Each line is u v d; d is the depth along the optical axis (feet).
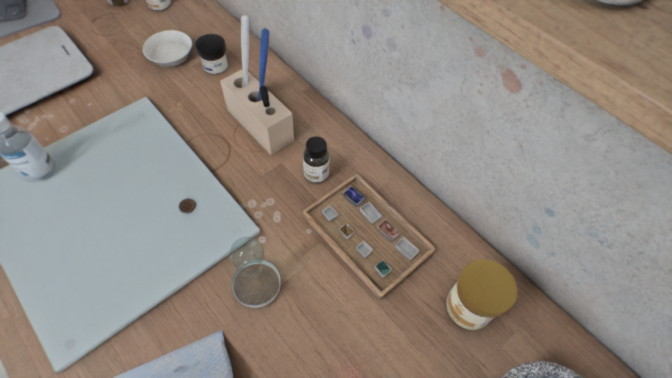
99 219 2.121
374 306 1.978
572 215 1.667
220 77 2.710
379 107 2.273
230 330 1.904
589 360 1.881
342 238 2.138
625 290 1.667
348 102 2.486
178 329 1.900
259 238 2.140
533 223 1.856
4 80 2.563
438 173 2.189
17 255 2.012
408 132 2.196
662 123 0.703
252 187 2.294
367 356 1.863
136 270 1.990
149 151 2.344
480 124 1.779
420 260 2.054
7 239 2.052
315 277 2.043
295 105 2.606
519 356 1.882
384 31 1.921
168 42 2.843
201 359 1.808
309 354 1.861
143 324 1.906
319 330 1.915
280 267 2.064
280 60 2.806
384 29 1.914
